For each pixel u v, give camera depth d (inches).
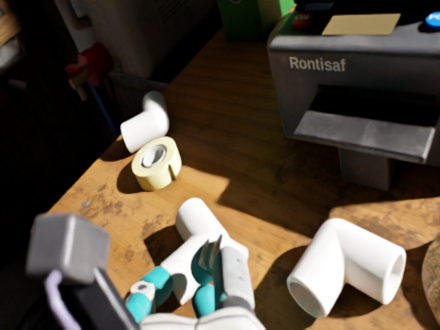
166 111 19.04
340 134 11.45
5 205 75.71
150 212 15.86
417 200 11.84
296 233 12.63
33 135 77.24
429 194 11.83
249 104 18.38
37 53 72.64
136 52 30.27
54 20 72.97
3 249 77.01
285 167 14.78
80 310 61.99
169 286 10.68
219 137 17.52
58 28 73.90
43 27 74.91
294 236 12.58
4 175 74.51
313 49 12.30
